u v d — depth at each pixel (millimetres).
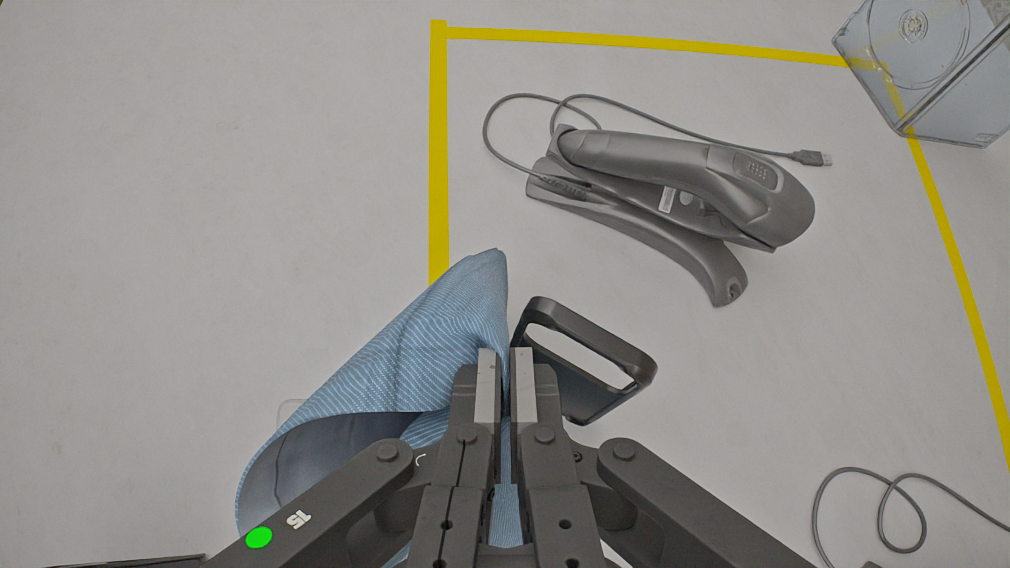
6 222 436
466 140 523
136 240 446
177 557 316
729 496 427
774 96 598
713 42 618
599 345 295
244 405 409
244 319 434
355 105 524
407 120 524
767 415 457
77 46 515
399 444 134
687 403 453
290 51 540
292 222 470
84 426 386
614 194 463
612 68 581
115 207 455
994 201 590
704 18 633
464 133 526
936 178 588
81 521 361
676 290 491
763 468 439
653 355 465
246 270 449
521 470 138
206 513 377
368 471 126
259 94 516
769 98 596
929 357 498
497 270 292
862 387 477
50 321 411
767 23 646
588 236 500
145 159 476
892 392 479
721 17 638
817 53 638
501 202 502
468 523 108
